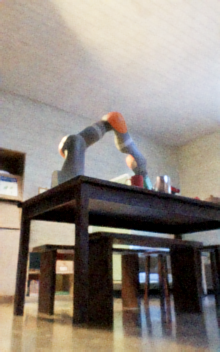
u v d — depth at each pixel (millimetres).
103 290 1742
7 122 4737
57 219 2548
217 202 2560
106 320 1683
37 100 5108
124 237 1842
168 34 3808
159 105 5290
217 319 1776
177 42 3934
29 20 3588
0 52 4069
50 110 5235
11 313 2352
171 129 6121
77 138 2297
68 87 4778
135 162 2609
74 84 4708
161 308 2575
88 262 1888
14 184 4161
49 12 3486
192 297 2161
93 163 5481
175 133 6288
